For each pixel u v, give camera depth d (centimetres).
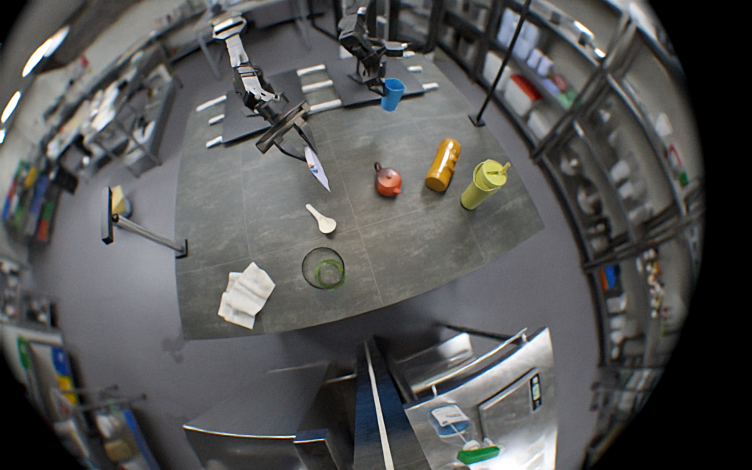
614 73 60.7
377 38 75.0
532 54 121.3
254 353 125.5
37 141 223.4
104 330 125.4
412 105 85.7
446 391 43.0
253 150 82.1
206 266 64.3
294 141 81.9
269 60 267.6
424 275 58.5
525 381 35.5
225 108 92.0
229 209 72.3
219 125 91.1
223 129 85.8
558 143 158.5
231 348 127.0
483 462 25.1
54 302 131.6
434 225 64.3
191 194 76.7
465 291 132.0
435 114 82.9
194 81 276.0
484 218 63.4
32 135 195.2
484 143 75.5
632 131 62.3
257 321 56.5
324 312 56.8
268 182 75.3
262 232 68.0
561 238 134.2
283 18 306.2
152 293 145.5
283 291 59.9
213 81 264.4
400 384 64.7
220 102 97.8
